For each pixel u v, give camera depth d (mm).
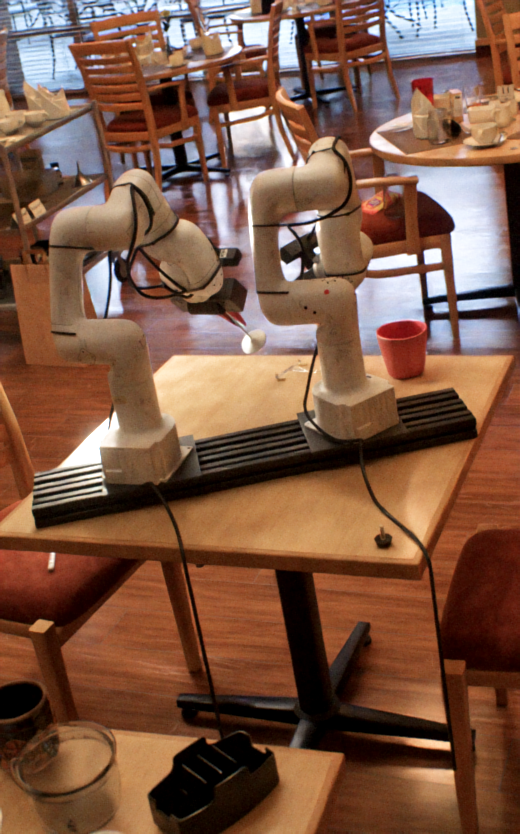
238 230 6322
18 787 1525
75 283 2135
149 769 1518
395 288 5121
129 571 2595
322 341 2138
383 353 2480
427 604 2984
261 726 2663
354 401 2134
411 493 2048
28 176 5659
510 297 4810
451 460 2132
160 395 2611
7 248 6733
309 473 2173
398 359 2458
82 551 2091
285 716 2608
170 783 1440
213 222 6544
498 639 2056
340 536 1957
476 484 3489
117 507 2149
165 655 2964
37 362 4960
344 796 2425
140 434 2138
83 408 4468
